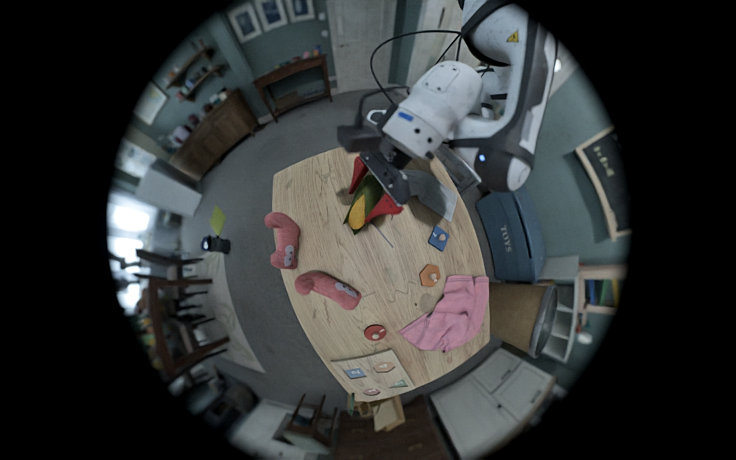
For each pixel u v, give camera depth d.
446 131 0.124
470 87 0.059
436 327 0.229
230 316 0.529
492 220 0.737
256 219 0.842
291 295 0.264
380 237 0.313
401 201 0.190
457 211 0.338
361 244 0.307
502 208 0.605
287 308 0.671
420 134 0.126
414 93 0.100
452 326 0.229
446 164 1.034
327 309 0.261
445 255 0.303
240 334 0.485
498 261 0.701
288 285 0.271
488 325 0.225
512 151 0.057
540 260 0.326
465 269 0.292
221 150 0.921
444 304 0.263
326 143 1.058
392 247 0.307
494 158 0.079
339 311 0.261
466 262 0.297
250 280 0.696
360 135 0.114
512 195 0.483
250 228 0.818
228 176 0.998
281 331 0.599
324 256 0.297
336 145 1.047
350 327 0.249
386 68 1.118
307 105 1.393
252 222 0.833
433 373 0.182
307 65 0.611
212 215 0.828
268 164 1.006
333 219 0.322
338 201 0.334
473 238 0.316
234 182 0.960
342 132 0.118
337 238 0.310
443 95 0.080
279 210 0.325
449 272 0.291
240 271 0.704
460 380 0.368
